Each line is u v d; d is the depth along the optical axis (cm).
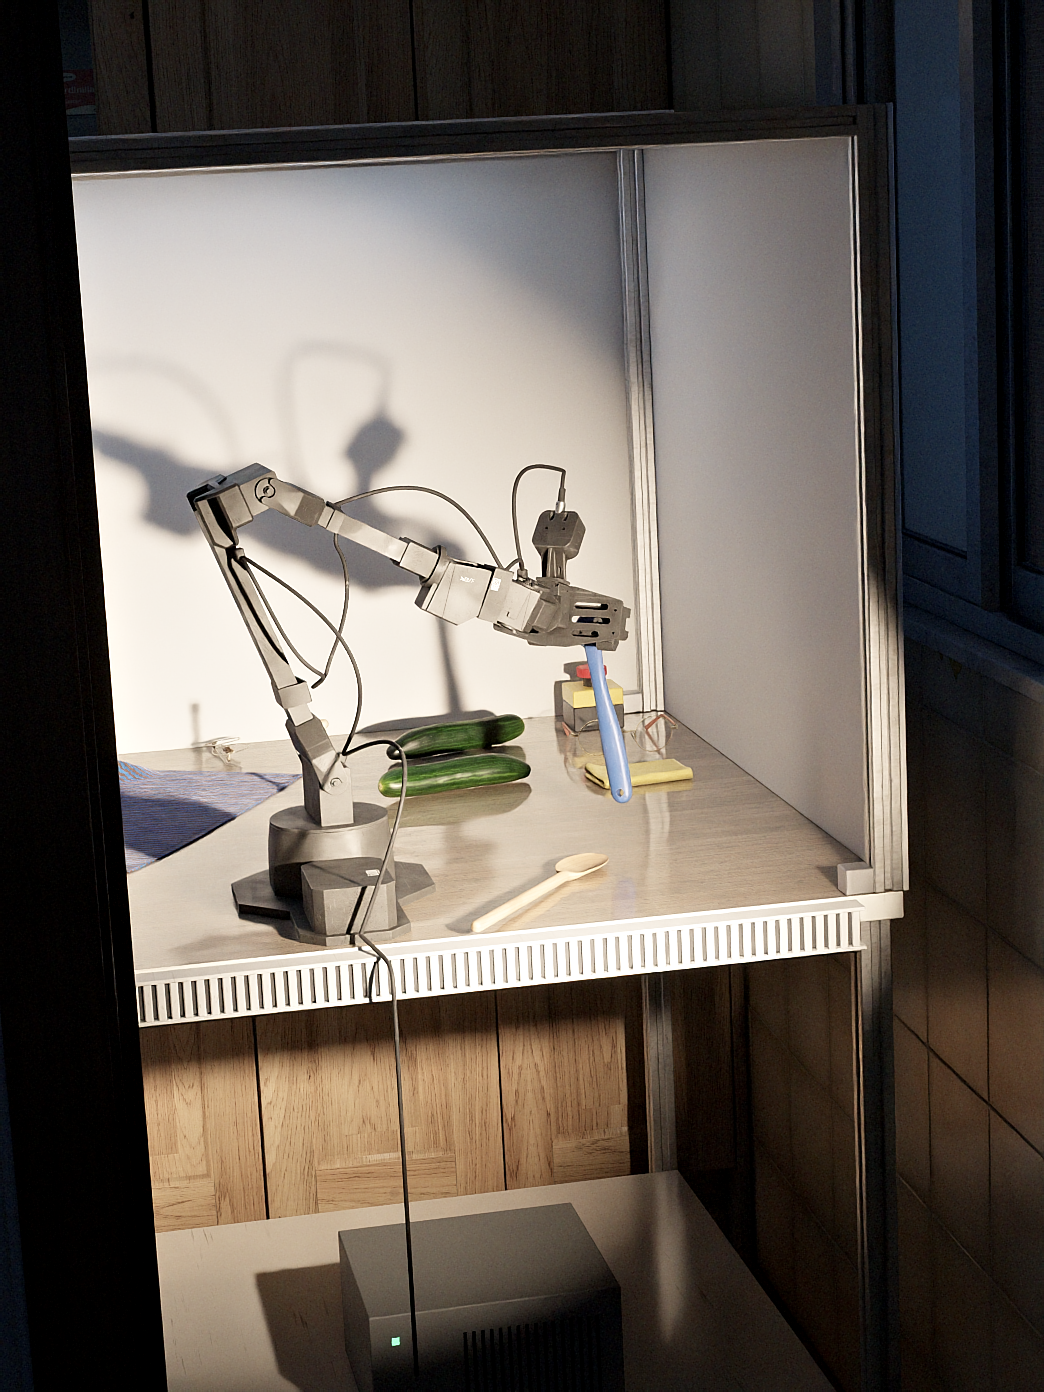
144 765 343.9
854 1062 275.6
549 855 289.5
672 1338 319.9
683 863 283.6
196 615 350.0
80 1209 154.8
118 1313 156.4
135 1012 158.5
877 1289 277.8
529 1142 386.8
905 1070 315.6
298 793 324.2
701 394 329.4
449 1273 303.9
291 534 350.6
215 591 349.9
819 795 294.8
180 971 254.8
